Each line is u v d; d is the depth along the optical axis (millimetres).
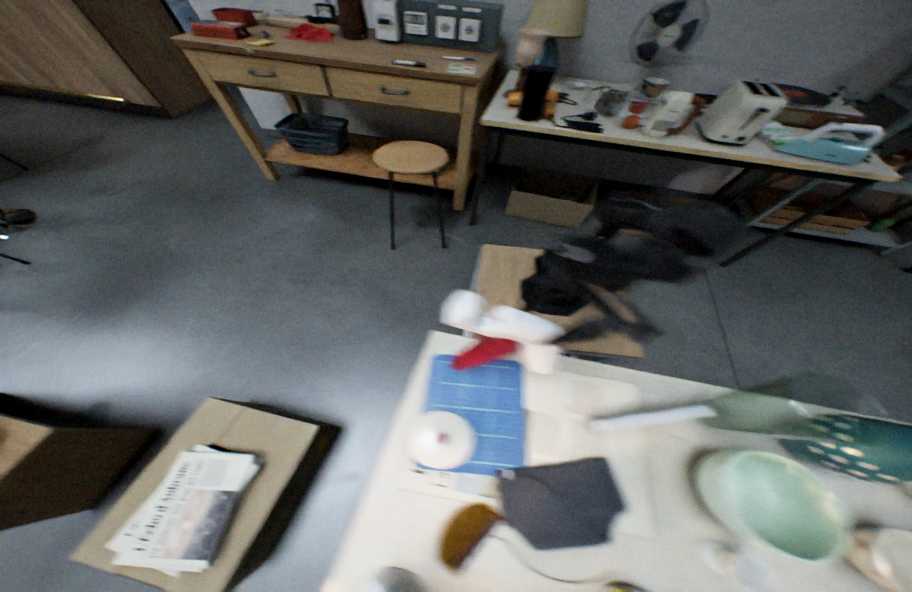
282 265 1600
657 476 471
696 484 444
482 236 1821
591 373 571
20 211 1734
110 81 2289
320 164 1895
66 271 1504
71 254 1572
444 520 424
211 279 1519
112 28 2023
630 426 453
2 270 1488
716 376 1335
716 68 1465
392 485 446
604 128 1234
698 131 1263
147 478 819
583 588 388
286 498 871
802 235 1988
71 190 1888
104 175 1999
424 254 1704
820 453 440
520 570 396
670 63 1483
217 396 1174
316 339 1345
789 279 1731
